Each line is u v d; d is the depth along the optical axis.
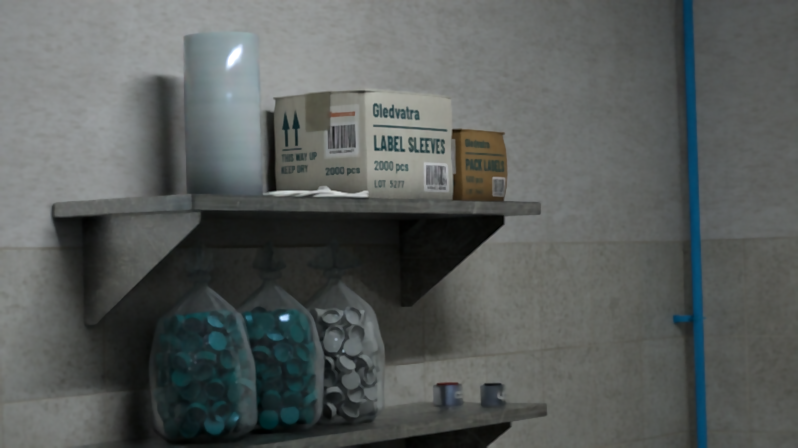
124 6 2.963
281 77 3.271
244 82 2.906
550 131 3.990
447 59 3.687
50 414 2.802
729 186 4.402
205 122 2.895
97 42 2.912
